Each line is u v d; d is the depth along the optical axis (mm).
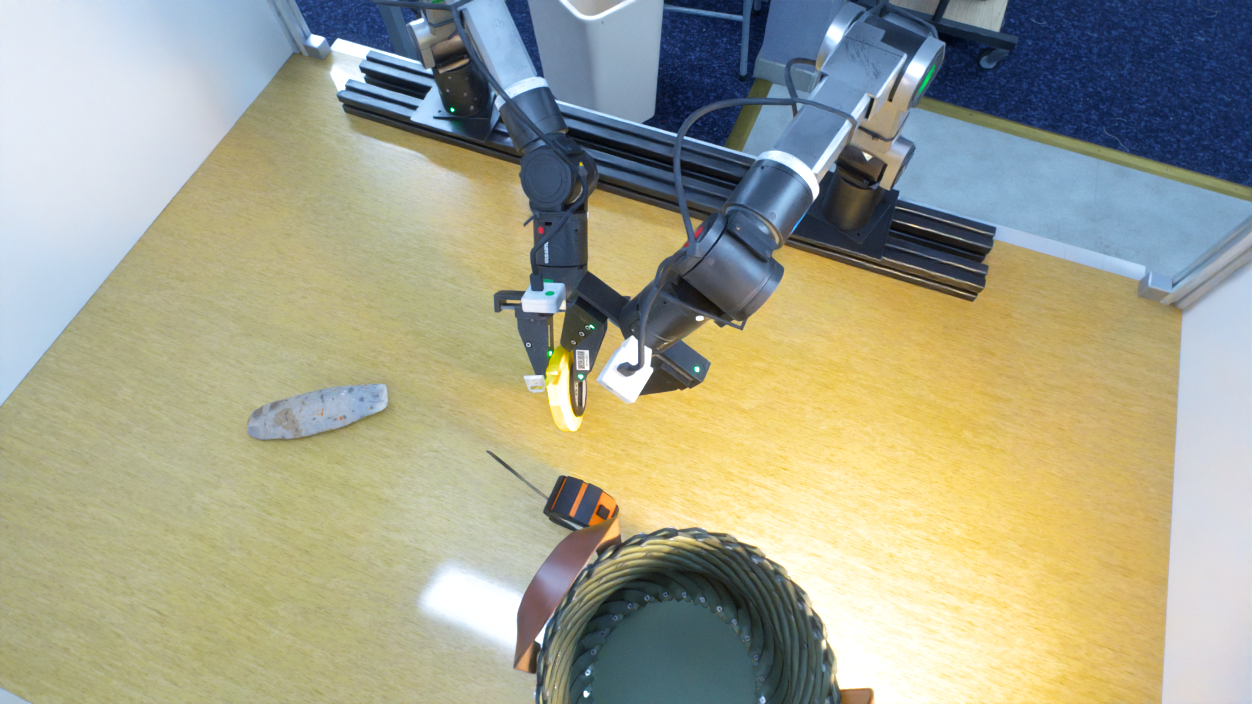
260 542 870
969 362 964
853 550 856
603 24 1853
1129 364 960
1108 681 790
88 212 983
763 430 925
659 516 877
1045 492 884
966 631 815
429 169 1124
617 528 587
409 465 910
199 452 922
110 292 1031
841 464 904
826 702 550
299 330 999
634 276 1031
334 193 1105
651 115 2325
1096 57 2436
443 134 1134
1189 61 2422
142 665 810
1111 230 2121
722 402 943
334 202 1098
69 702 794
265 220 1084
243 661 811
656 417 935
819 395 946
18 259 914
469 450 918
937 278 987
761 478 897
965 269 987
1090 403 936
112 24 931
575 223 741
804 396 945
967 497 883
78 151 942
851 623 820
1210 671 726
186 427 937
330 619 829
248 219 1085
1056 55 2443
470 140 1114
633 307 637
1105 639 809
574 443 921
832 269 1032
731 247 540
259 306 1017
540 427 931
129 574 855
